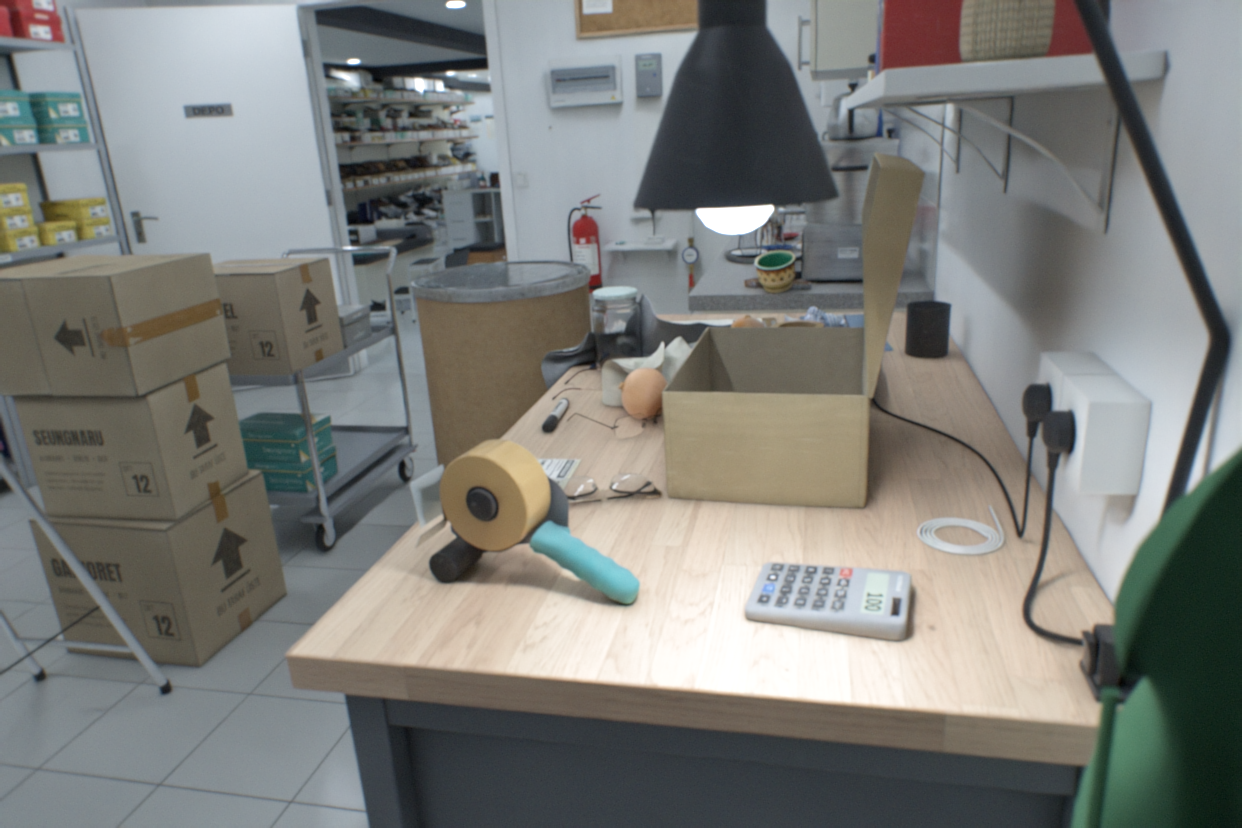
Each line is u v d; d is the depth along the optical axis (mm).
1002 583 850
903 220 908
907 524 983
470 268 2969
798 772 786
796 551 937
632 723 774
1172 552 358
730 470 1052
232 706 2187
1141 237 756
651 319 1645
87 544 2314
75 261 2334
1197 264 577
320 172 4887
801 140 579
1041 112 1107
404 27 7840
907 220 907
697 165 573
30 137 3763
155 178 4654
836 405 994
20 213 3731
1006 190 1308
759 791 802
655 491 1088
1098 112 879
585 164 4629
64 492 2307
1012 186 1267
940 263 2008
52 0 3869
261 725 2108
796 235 3158
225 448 2462
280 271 2720
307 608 2633
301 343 2830
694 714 727
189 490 2315
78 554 2335
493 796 876
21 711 2219
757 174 565
